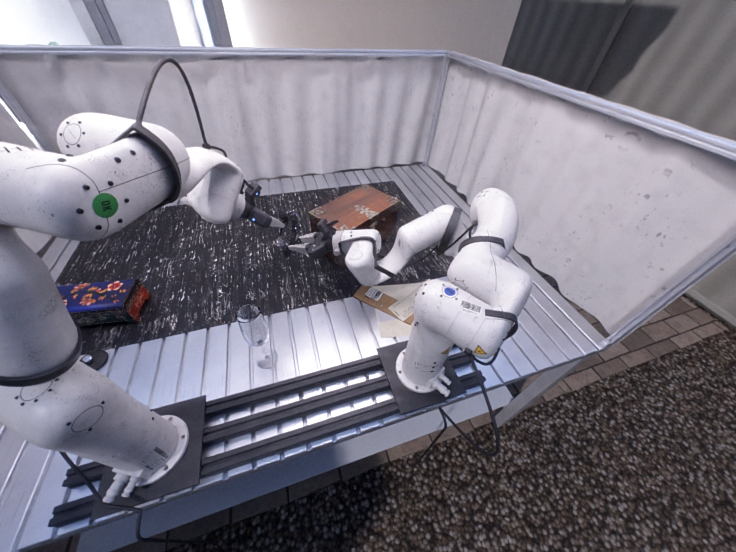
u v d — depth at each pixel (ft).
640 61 7.206
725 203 1.998
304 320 2.851
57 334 1.087
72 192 0.862
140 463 1.661
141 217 3.930
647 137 2.322
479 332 1.543
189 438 1.968
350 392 2.270
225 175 1.983
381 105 4.661
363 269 2.443
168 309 2.863
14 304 0.942
